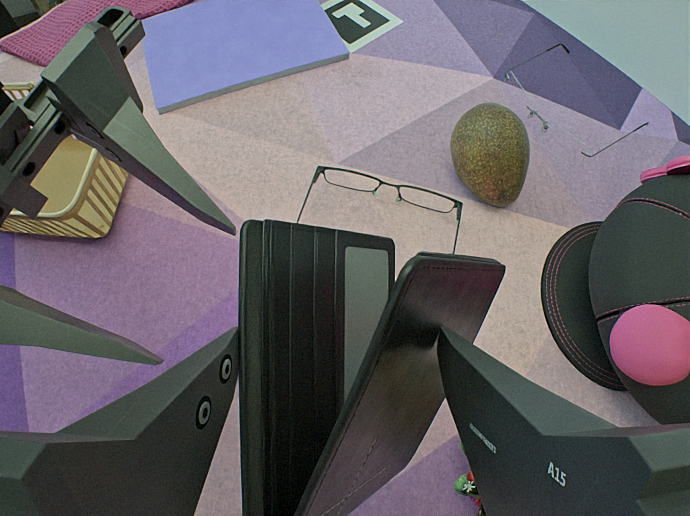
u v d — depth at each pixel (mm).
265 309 126
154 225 365
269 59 439
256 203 377
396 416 128
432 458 294
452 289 117
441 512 279
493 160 331
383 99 432
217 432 103
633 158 414
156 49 444
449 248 364
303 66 439
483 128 329
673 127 437
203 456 94
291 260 135
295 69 439
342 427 96
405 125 418
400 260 358
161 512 75
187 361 98
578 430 69
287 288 134
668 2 373
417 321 105
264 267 126
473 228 373
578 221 379
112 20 152
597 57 478
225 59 438
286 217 372
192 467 89
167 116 416
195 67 432
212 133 408
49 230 329
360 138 410
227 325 331
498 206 370
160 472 75
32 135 130
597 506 54
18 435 52
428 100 433
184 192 135
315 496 104
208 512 274
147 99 426
